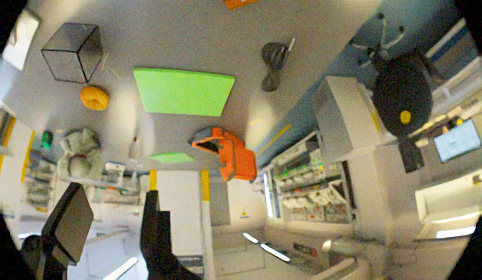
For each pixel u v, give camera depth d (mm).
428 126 928
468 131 602
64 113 355
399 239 1385
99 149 575
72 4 119
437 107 736
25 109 263
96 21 166
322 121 1736
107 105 350
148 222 61
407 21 772
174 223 1110
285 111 528
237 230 5983
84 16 148
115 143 631
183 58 291
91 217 69
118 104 385
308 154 3376
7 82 145
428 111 522
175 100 398
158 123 516
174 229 1089
